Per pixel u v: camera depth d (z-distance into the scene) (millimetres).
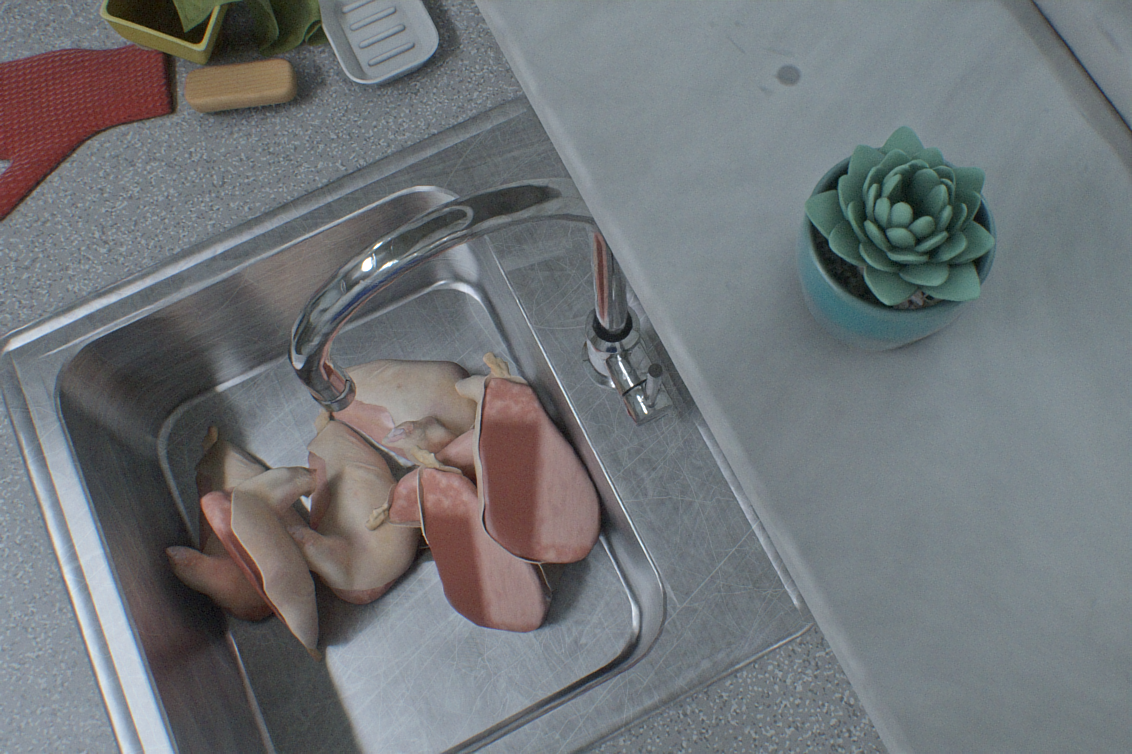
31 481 907
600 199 466
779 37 488
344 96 1021
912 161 386
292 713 1007
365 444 1071
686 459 898
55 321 952
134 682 853
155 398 1069
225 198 990
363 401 1067
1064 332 440
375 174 990
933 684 398
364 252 584
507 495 948
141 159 1005
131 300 958
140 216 987
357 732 1000
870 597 409
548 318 942
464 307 1131
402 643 1024
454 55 1032
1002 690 397
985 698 396
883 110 475
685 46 488
